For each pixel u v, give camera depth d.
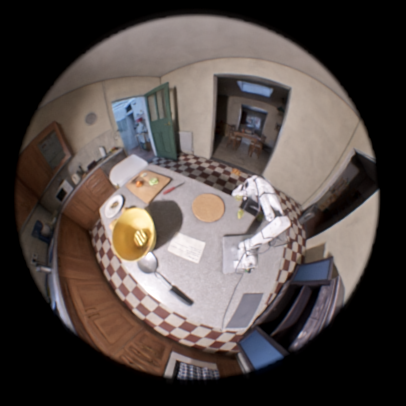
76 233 0.441
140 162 0.826
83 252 0.387
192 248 0.342
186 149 2.379
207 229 0.398
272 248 0.300
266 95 1.052
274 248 0.297
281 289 0.344
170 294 0.203
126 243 0.301
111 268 0.629
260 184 0.206
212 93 0.932
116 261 0.733
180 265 0.294
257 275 0.232
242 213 0.404
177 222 0.420
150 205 0.482
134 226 0.370
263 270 0.240
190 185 0.579
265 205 0.181
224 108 3.229
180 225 0.411
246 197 0.255
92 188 0.842
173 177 0.635
